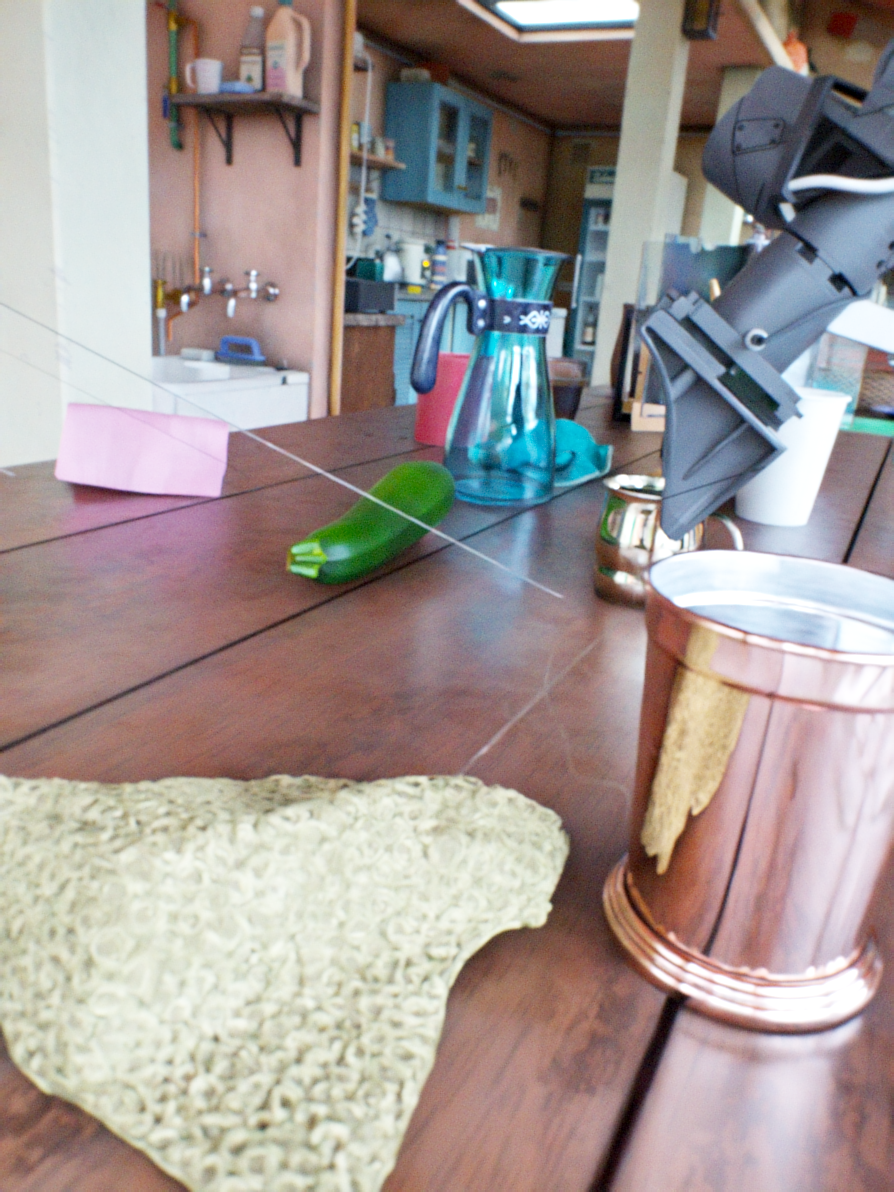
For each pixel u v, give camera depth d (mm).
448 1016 233
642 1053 226
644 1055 227
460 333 5463
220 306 2854
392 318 3099
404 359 4962
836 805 218
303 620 489
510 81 5991
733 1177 196
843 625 273
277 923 230
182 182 2805
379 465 912
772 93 499
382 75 5236
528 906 257
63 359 1402
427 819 257
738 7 4126
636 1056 225
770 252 493
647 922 256
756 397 527
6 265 1403
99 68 1346
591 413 1442
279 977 229
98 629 458
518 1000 240
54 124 1302
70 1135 193
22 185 1349
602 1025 234
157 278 2937
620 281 4055
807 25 6497
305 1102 198
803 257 491
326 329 2777
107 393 1488
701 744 227
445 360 1014
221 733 364
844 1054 231
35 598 492
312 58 2515
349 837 246
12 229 1379
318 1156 187
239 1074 204
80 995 207
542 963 254
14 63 1300
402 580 567
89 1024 203
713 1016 239
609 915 266
